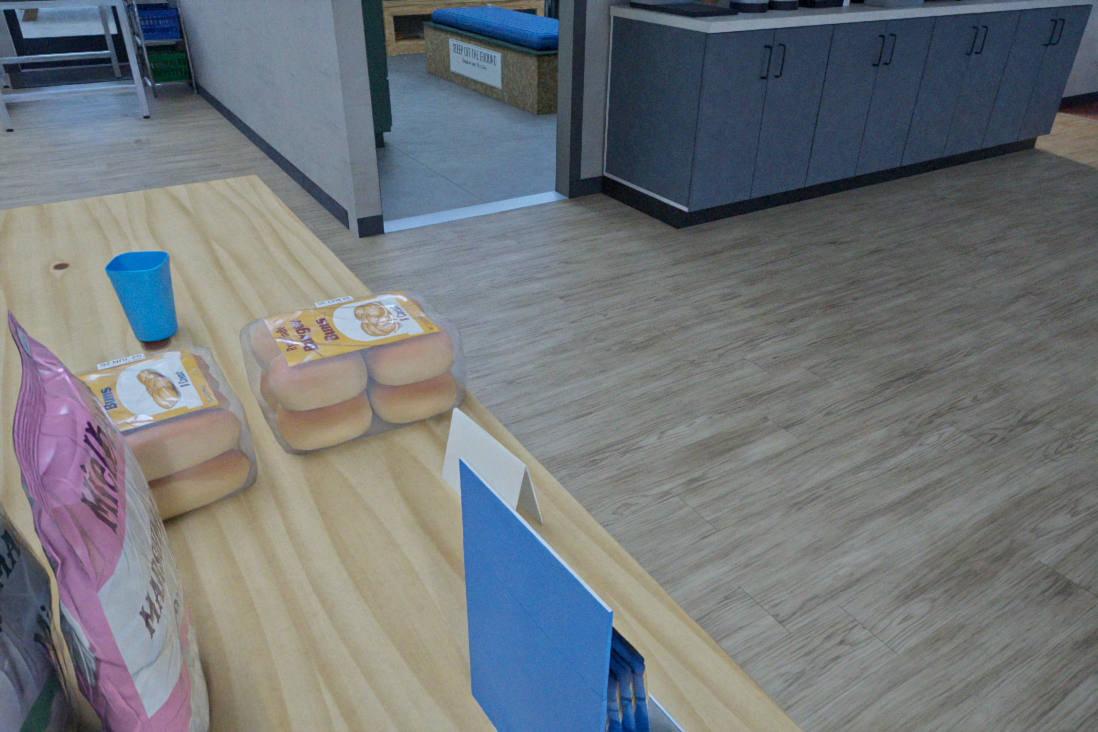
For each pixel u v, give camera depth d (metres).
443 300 2.912
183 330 0.989
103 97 5.880
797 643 1.563
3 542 0.422
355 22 3.049
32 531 0.669
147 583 0.396
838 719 1.416
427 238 3.460
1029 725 1.412
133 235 1.271
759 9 3.412
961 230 3.658
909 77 3.921
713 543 1.808
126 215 1.352
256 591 0.614
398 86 6.422
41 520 0.360
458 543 0.664
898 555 1.783
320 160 3.656
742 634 1.580
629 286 3.048
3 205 3.747
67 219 1.331
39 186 4.008
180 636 0.456
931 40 3.887
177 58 5.900
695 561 1.757
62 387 0.415
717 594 1.672
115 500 0.394
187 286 1.104
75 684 0.538
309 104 3.572
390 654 0.564
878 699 1.454
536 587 0.395
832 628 1.597
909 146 4.174
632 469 2.044
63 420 0.391
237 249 1.226
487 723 0.517
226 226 1.314
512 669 0.457
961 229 3.670
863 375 2.483
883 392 2.396
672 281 3.096
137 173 4.229
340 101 3.183
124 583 0.371
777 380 2.448
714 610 1.634
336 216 3.648
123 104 5.684
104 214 1.355
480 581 0.459
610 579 0.631
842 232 3.610
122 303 0.929
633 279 3.107
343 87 3.133
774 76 3.420
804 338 2.695
